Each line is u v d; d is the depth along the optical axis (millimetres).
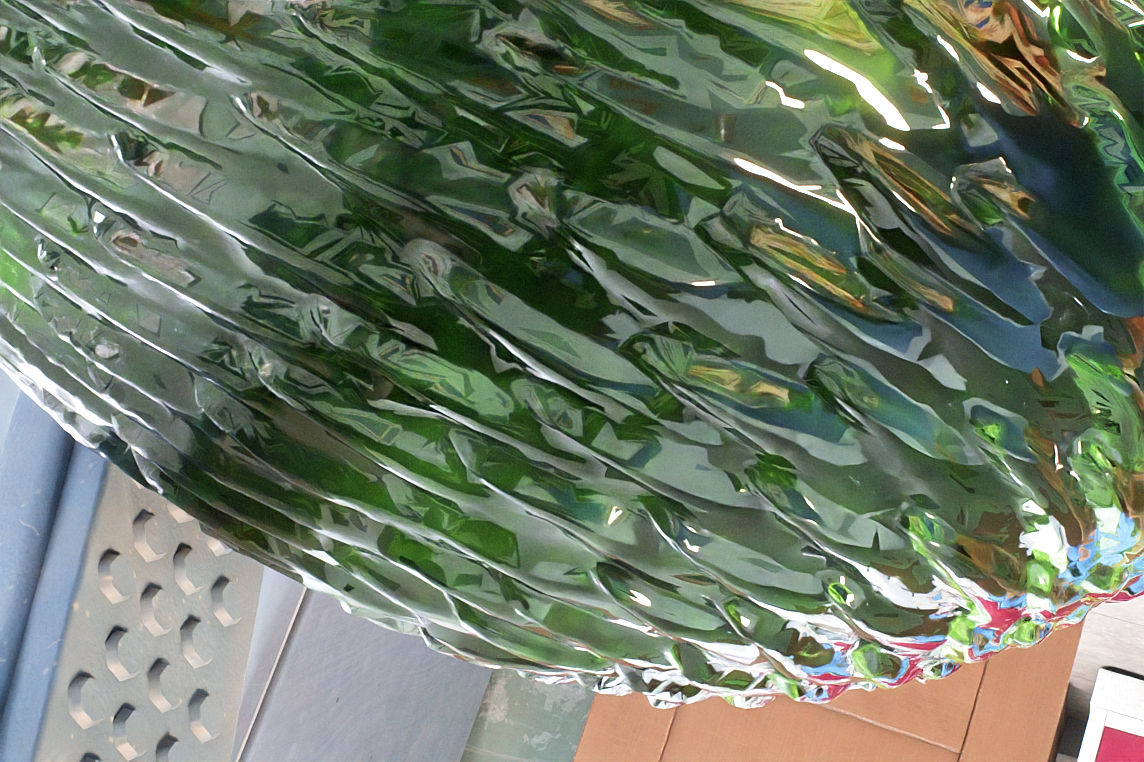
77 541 116
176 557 123
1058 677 1972
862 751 1963
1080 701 4818
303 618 1658
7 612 115
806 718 1975
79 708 111
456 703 2048
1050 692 1968
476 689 2095
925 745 1963
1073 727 4998
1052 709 1962
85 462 120
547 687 2155
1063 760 4985
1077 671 4545
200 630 123
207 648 123
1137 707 4333
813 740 1968
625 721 1970
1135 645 4159
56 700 110
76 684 111
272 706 1638
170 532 123
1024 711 1962
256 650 1592
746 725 1974
